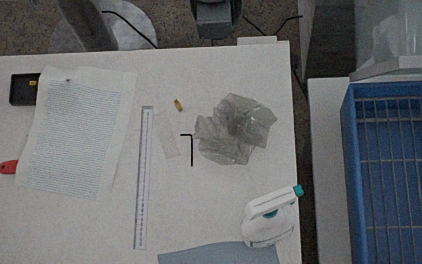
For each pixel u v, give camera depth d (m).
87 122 1.354
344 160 1.426
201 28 1.556
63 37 2.258
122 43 2.231
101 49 2.125
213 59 1.378
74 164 1.308
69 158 1.313
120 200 1.295
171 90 1.363
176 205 1.282
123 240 1.268
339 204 1.415
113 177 1.307
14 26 2.341
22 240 1.285
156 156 1.319
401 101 1.414
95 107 1.362
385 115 1.460
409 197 1.396
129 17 2.262
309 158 1.996
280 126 1.317
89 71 1.371
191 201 1.282
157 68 1.382
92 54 1.406
